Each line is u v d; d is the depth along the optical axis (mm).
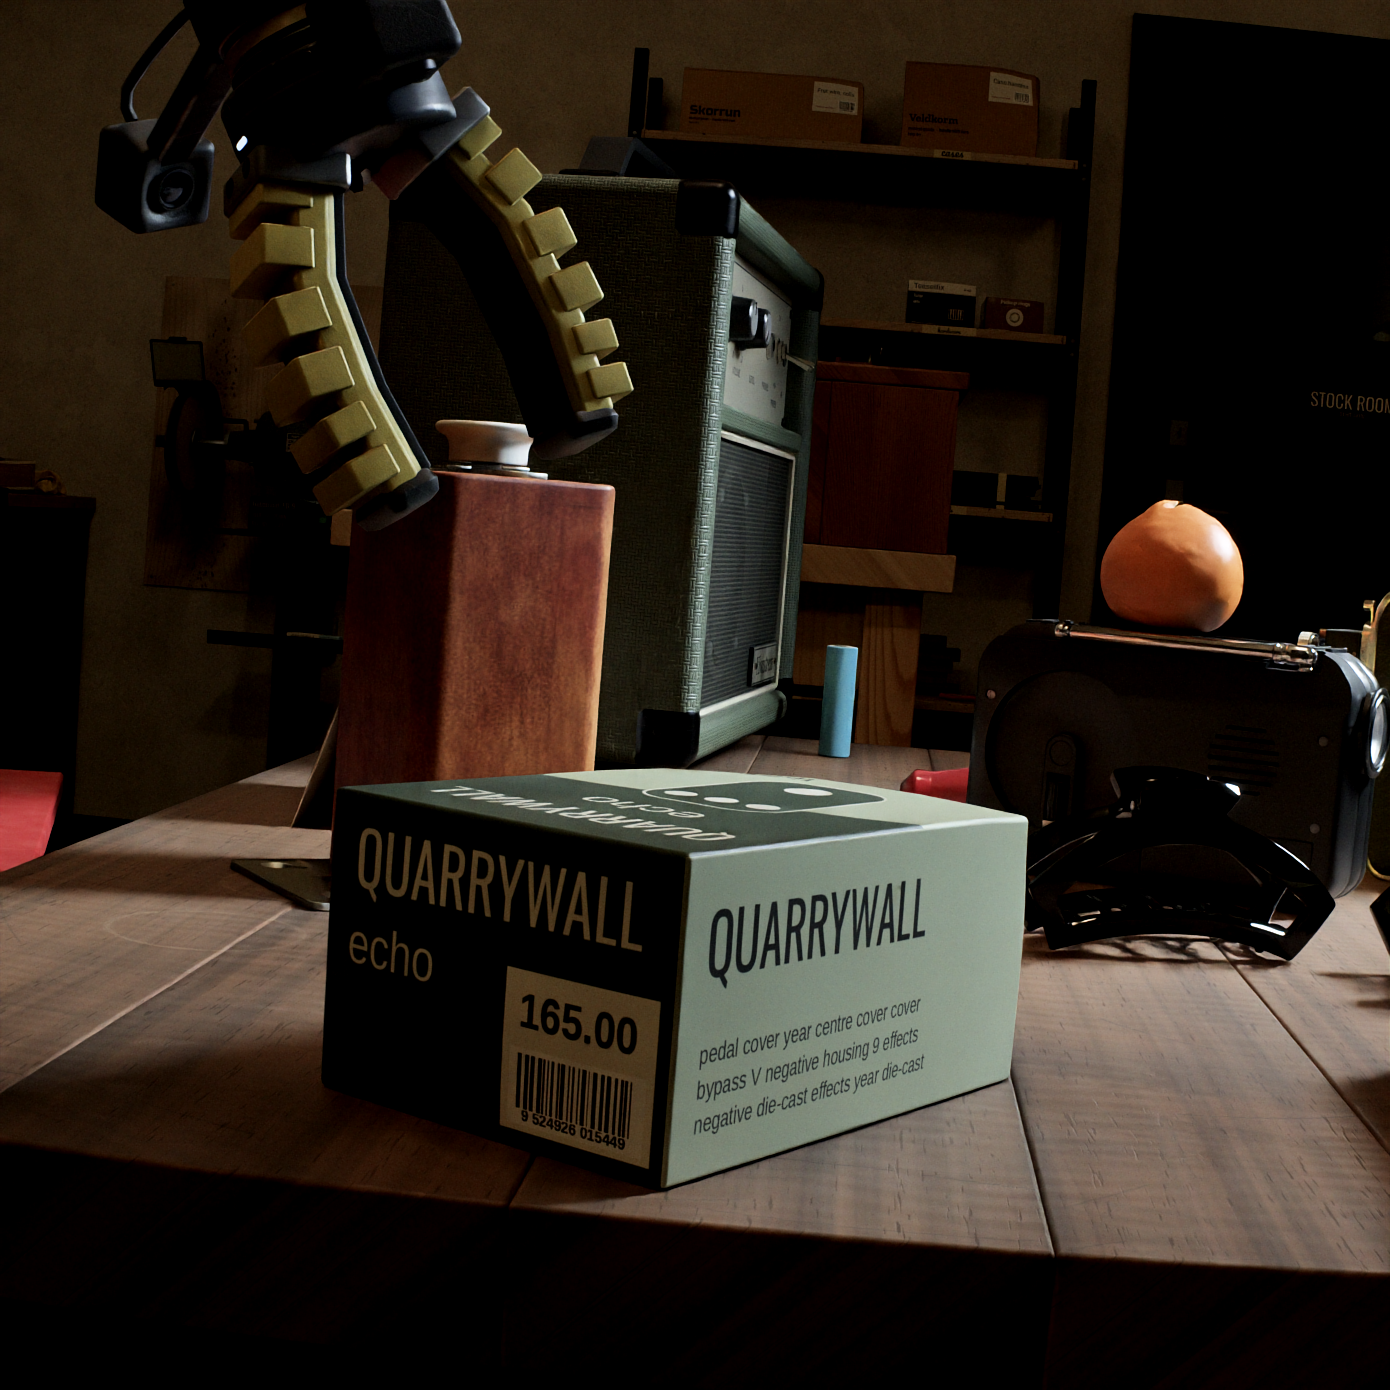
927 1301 397
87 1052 481
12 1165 409
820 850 447
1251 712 821
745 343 1136
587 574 722
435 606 695
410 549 702
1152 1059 559
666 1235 400
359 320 473
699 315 1013
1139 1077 538
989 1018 513
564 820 444
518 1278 403
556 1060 431
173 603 5179
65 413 5170
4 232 5153
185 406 4857
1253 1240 408
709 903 418
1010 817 515
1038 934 737
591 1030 425
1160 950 721
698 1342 401
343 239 474
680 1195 416
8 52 5124
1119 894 745
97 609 5194
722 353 1017
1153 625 857
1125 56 4928
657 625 1025
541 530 711
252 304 5112
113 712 5208
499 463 725
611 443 1024
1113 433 4965
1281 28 4872
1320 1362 392
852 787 544
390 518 475
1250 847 706
